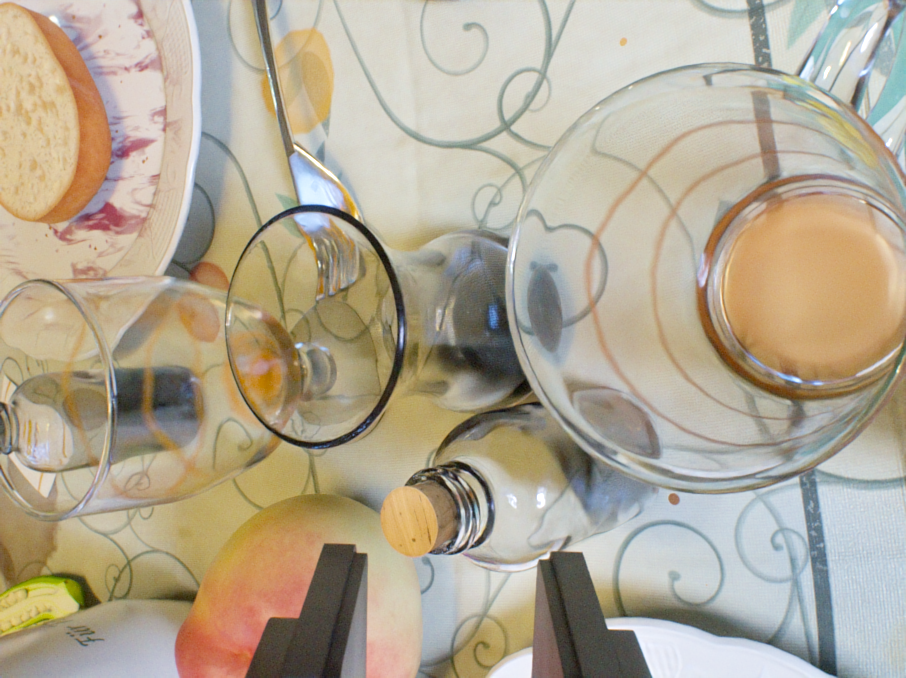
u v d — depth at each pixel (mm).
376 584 272
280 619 135
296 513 283
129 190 396
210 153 373
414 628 283
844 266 223
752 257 236
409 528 189
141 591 409
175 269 388
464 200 300
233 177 365
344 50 329
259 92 355
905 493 225
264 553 271
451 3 301
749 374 234
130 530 412
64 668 307
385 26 318
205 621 276
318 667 108
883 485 228
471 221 299
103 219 407
